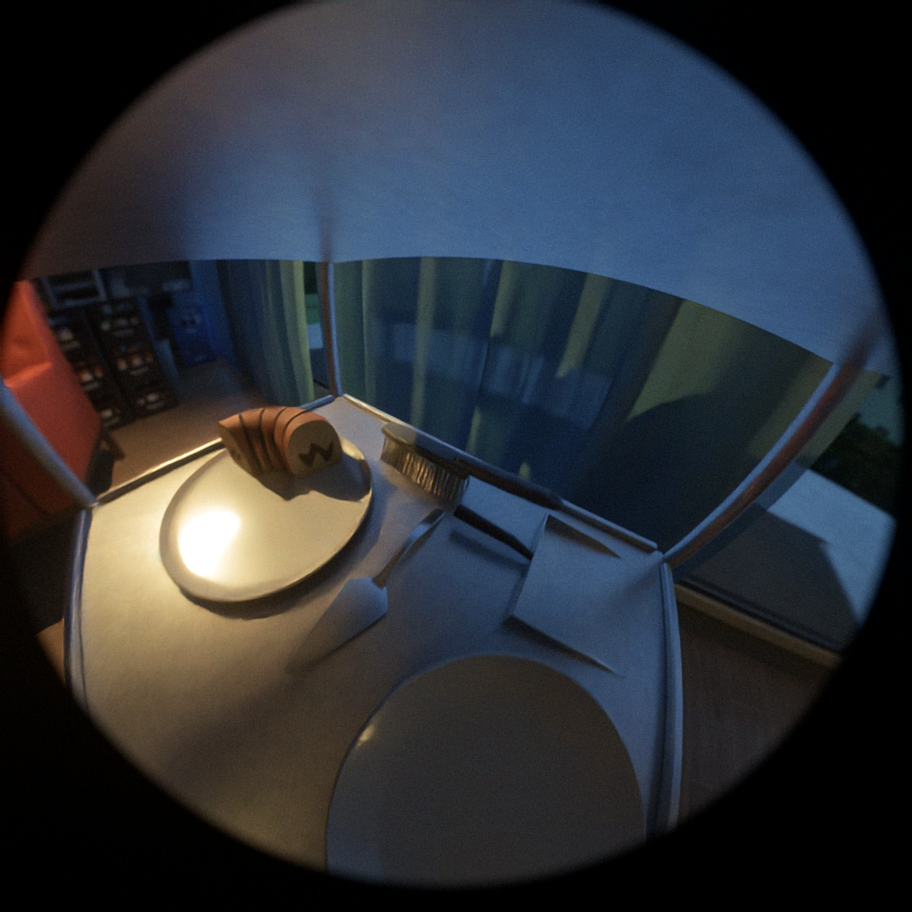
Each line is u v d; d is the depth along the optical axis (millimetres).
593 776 66
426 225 144
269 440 271
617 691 130
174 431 1027
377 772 69
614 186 53
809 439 108
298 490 282
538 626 184
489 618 191
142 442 890
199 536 192
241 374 1854
